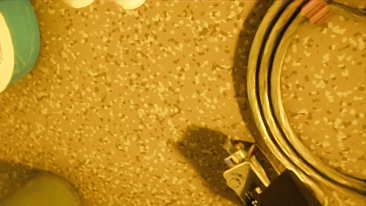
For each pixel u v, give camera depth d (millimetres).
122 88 284
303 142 255
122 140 303
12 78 277
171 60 262
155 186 310
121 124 297
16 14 263
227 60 250
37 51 286
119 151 308
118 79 282
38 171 347
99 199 336
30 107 320
